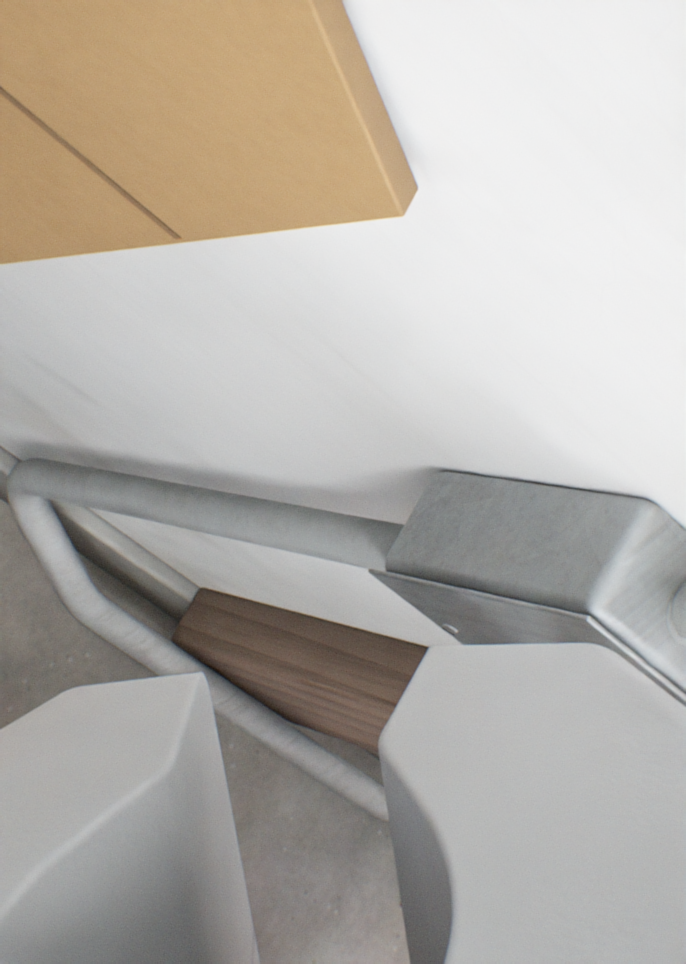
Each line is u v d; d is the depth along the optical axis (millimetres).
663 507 641
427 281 568
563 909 116
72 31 484
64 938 132
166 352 780
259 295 657
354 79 448
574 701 149
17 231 626
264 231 538
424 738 144
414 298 586
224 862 168
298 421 772
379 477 785
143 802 142
